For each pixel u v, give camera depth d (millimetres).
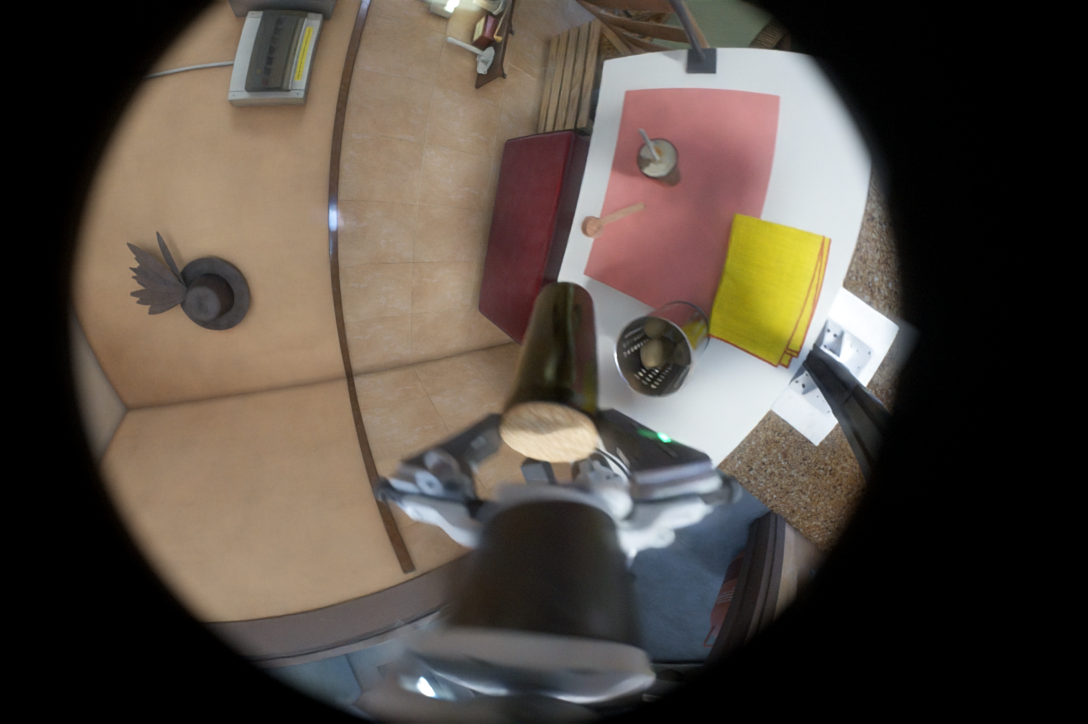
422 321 1140
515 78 779
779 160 164
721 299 293
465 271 1147
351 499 549
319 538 410
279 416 721
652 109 315
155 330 409
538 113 927
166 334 447
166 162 266
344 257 807
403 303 1040
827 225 126
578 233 547
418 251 970
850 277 259
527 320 936
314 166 599
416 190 843
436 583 384
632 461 110
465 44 578
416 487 96
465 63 654
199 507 295
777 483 458
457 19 524
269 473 514
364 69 507
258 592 207
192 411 542
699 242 319
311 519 449
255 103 367
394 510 557
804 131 109
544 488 69
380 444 759
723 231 278
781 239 196
